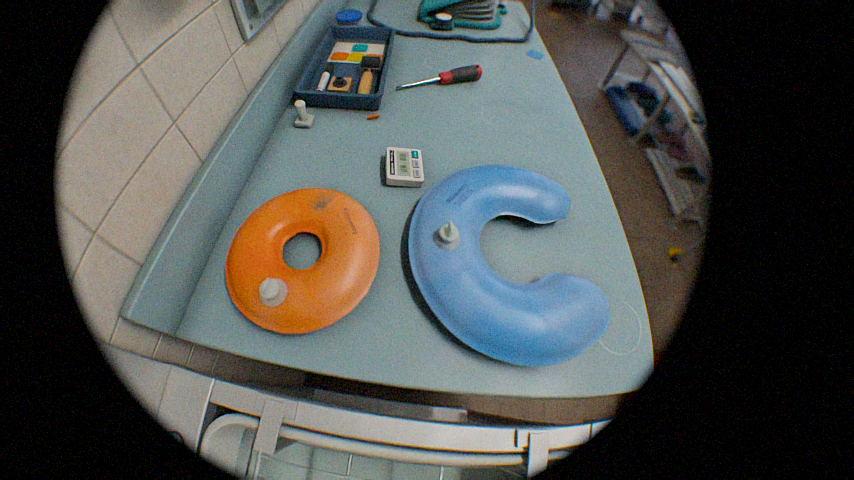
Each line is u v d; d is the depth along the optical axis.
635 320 0.328
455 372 0.307
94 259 0.229
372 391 1.007
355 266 0.347
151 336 0.303
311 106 0.597
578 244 0.399
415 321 0.342
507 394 0.290
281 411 0.289
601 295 0.313
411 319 0.344
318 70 0.671
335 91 0.597
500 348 0.291
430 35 0.770
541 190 0.402
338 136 0.540
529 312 0.301
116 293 0.255
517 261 0.387
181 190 0.347
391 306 0.353
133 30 0.244
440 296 0.324
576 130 0.549
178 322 0.332
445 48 0.743
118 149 0.252
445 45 0.754
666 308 1.127
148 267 0.289
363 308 0.352
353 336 0.332
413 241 0.379
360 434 0.285
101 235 0.238
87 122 0.213
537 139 0.532
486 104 0.597
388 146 0.523
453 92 0.623
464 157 0.505
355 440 0.286
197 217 0.361
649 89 1.871
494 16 0.842
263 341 0.327
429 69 0.680
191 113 0.350
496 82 0.647
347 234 0.371
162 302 0.305
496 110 0.585
